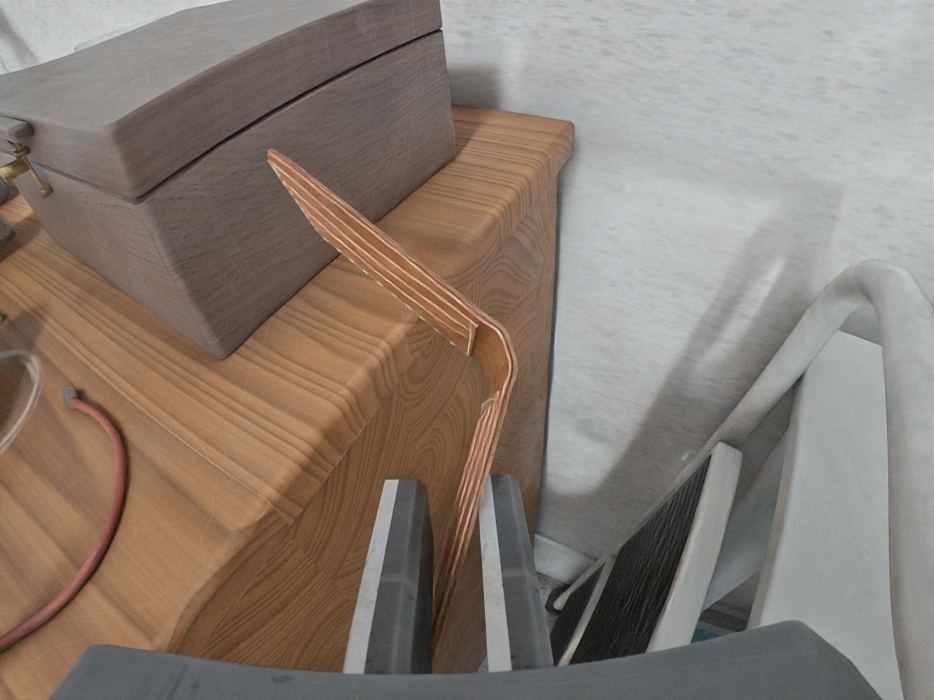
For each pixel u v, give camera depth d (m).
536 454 0.576
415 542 0.092
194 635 0.130
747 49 0.236
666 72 0.274
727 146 0.286
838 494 0.226
